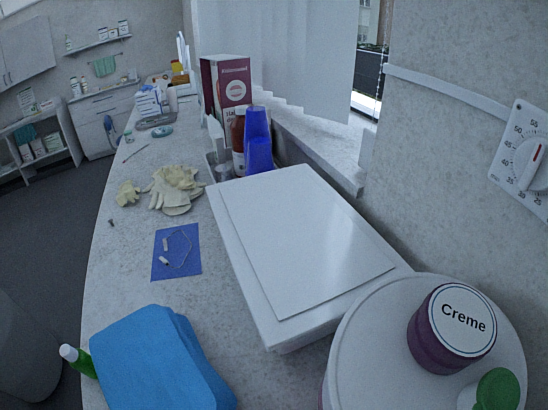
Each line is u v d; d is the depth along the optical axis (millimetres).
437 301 158
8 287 1187
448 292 163
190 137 938
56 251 1530
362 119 684
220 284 425
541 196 128
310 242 334
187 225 541
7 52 1377
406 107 277
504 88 154
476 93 177
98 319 349
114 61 2344
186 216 567
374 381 152
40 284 1272
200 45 1919
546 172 112
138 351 275
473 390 115
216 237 515
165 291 408
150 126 1056
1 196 2193
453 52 189
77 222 1805
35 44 1554
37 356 708
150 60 2616
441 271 288
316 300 265
